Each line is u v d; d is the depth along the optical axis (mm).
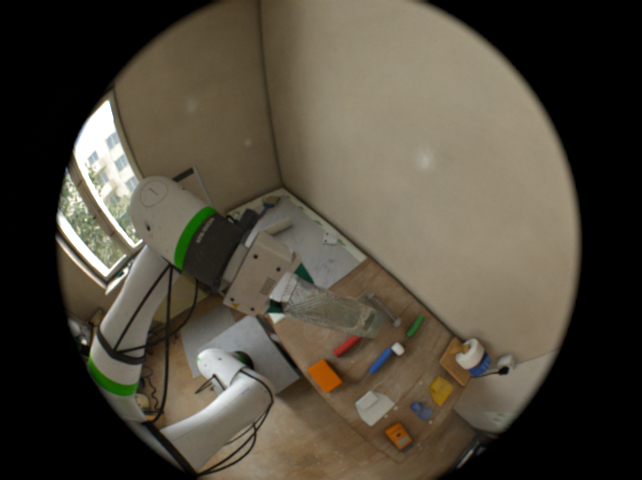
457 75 96
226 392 227
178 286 972
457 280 366
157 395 452
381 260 688
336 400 336
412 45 105
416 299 563
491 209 204
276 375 489
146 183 102
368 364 417
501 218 185
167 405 429
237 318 1261
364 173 522
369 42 162
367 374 383
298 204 1057
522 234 138
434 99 184
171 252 128
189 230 136
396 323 470
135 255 695
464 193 257
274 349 571
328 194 792
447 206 318
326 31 185
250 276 187
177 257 133
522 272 148
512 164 112
